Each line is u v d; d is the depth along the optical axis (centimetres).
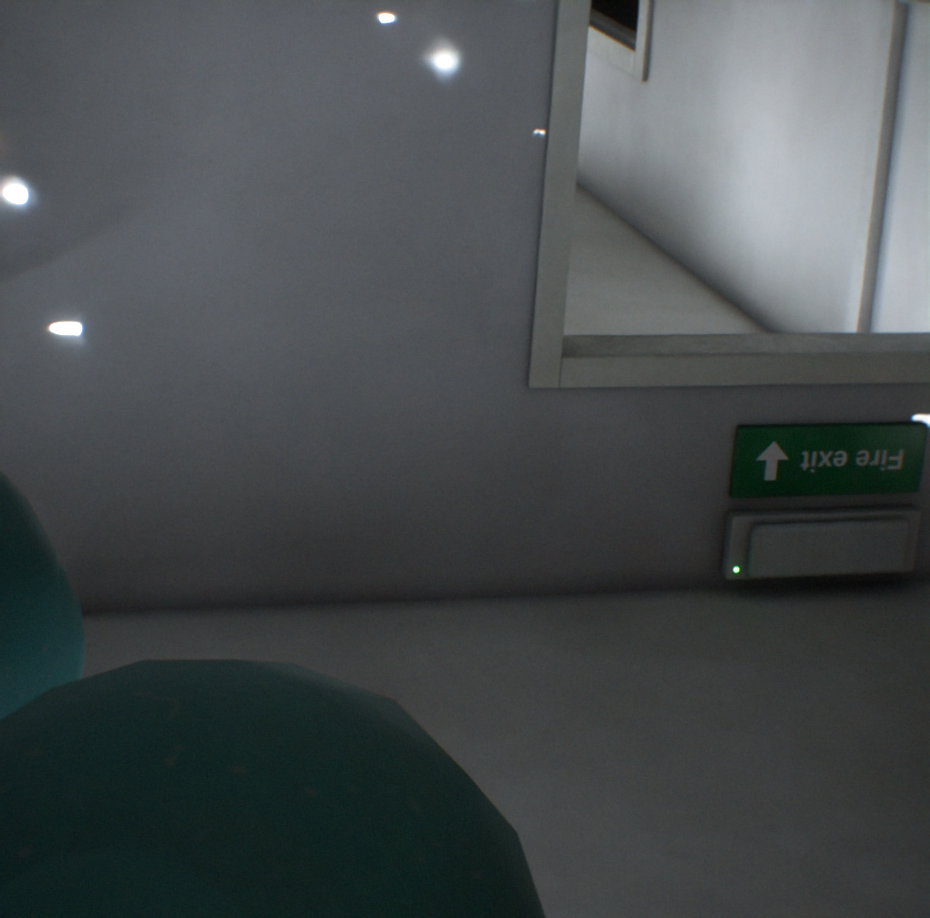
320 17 347.4
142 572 369.5
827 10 507.5
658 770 332.0
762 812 322.0
